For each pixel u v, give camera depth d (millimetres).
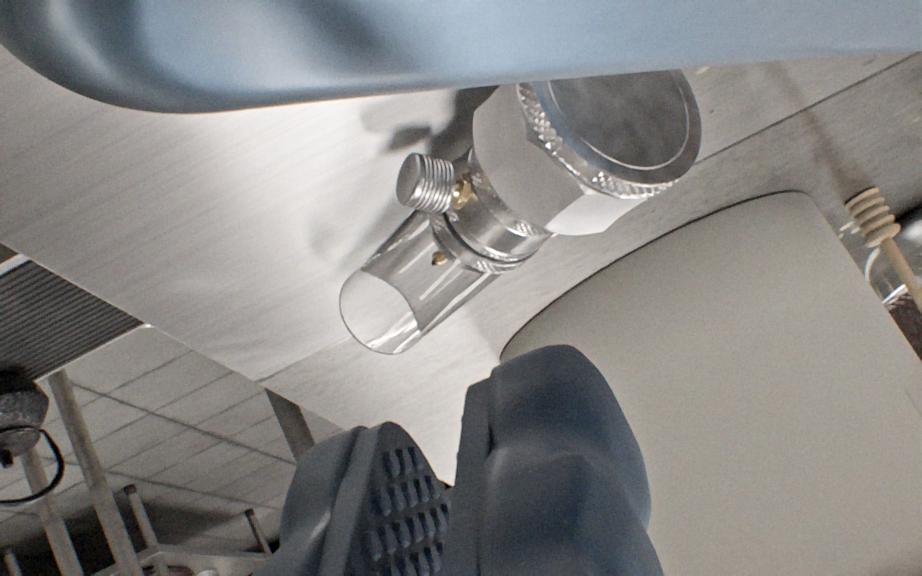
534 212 276
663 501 481
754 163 465
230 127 254
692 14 119
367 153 298
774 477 463
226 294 341
